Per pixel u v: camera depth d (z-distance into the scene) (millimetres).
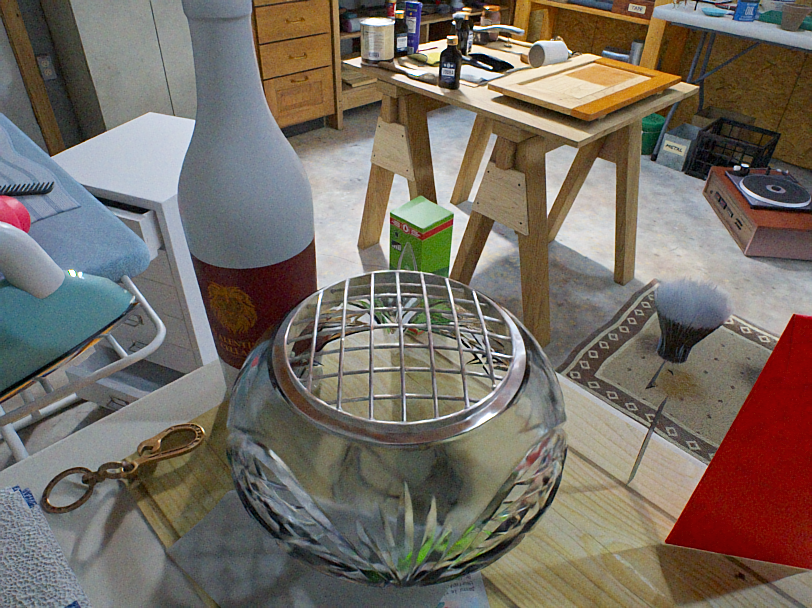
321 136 3213
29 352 461
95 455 393
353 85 3244
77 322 492
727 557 347
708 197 2724
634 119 1535
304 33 2840
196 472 384
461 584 329
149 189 1163
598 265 2249
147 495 369
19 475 378
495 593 326
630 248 2100
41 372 472
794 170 3066
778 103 3047
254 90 309
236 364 395
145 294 1310
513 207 1619
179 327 1334
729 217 2509
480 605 320
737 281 2191
